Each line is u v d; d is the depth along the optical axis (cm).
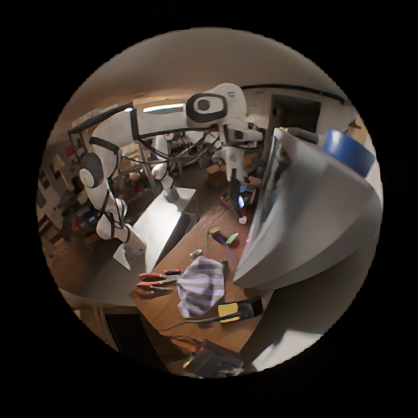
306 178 7.3
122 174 102.6
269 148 208.5
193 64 66.5
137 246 59.5
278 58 31.5
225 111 20.9
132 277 93.9
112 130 17.4
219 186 224.9
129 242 53.7
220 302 30.8
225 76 105.4
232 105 20.7
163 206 99.1
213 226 58.3
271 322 31.7
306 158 7.3
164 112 215.0
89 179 19.2
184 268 41.6
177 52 37.8
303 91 75.0
